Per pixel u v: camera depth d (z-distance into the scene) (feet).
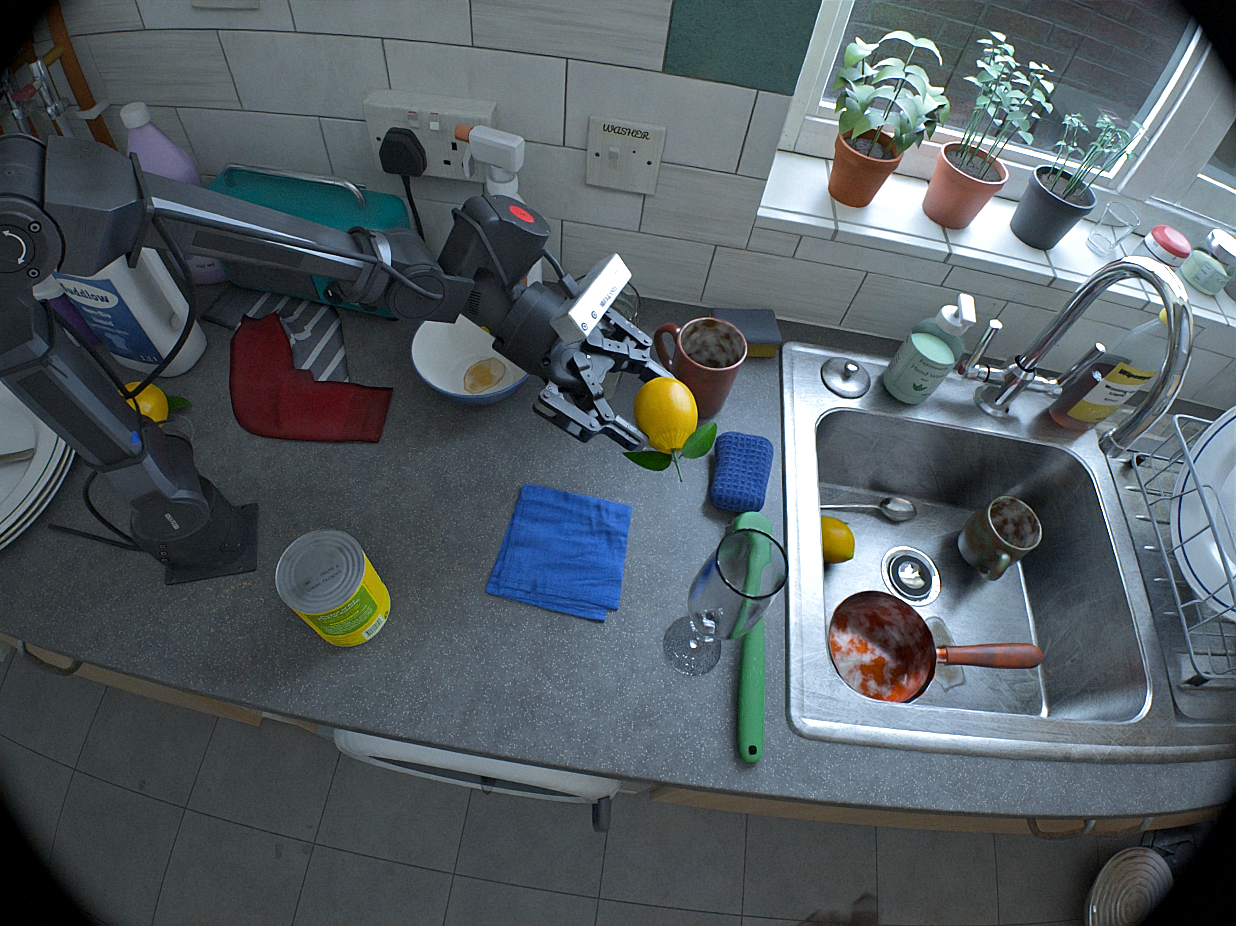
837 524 2.684
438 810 4.151
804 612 2.084
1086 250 2.581
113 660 1.772
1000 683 2.545
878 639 2.601
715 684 1.934
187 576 1.938
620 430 1.798
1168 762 1.864
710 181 2.345
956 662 2.368
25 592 1.842
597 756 1.788
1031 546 2.606
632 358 1.918
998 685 2.539
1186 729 1.928
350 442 2.296
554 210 2.547
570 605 2.025
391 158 2.215
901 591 2.751
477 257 1.659
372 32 2.011
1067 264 2.499
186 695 3.088
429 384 2.205
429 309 1.669
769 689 1.940
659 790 3.544
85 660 1.786
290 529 2.083
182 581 1.927
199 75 2.181
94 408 1.309
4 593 1.827
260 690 1.787
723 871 4.093
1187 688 2.034
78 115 2.205
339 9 1.950
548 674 1.906
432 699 1.832
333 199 2.289
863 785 1.797
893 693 2.476
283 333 2.466
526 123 2.243
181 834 3.837
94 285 1.937
